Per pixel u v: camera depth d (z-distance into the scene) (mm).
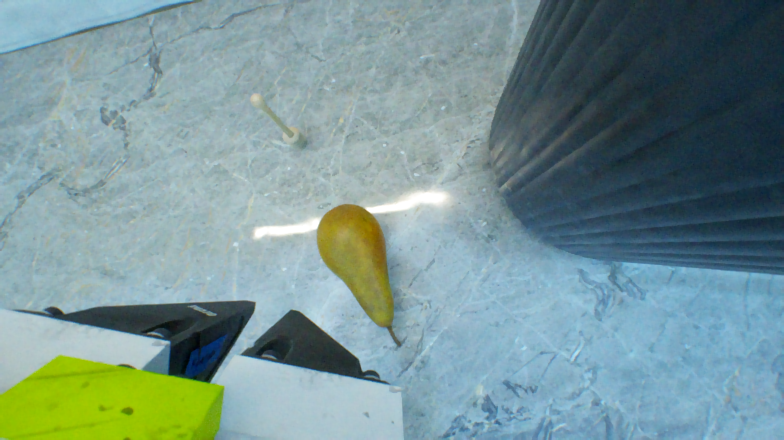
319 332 119
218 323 106
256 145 407
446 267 372
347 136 399
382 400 77
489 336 361
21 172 430
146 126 422
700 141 105
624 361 347
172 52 431
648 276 354
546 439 345
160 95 426
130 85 431
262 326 382
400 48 406
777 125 84
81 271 408
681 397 339
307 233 390
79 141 428
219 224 400
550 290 361
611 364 348
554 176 205
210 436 56
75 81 438
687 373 341
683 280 351
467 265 371
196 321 102
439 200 381
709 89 92
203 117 417
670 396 340
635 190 148
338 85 407
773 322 339
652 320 349
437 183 384
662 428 337
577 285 359
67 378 52
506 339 359
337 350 104
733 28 80
